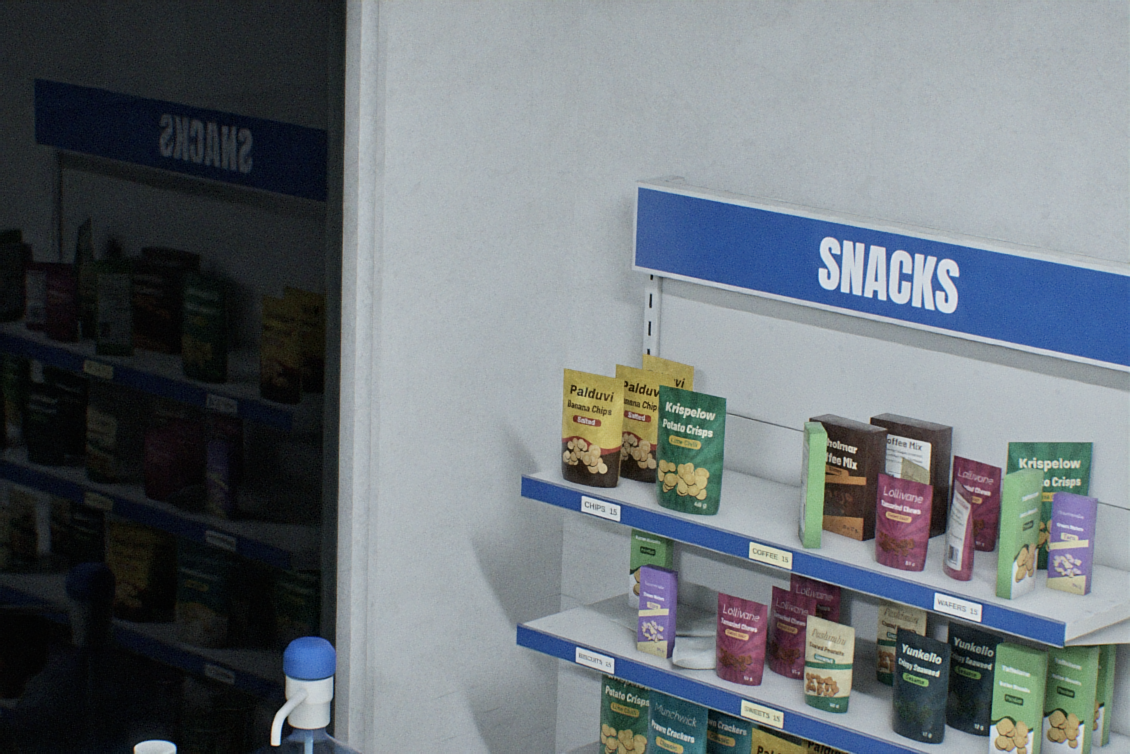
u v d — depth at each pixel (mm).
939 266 4775
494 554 5445
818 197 5050
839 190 5018
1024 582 4535
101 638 4856
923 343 4883
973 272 4732
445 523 5331
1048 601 4511
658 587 5005
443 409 5272
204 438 4941
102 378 4755
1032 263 4655
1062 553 4554
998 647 4546
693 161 5223
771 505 4983
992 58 4771
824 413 5044
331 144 5029
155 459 4870
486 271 5287
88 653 4842
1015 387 4774
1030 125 4742
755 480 5136
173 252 4816
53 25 4552
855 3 4935
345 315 5116
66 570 4775
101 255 4706
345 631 5242
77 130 4625
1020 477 4476
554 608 5599
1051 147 4722
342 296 5113
